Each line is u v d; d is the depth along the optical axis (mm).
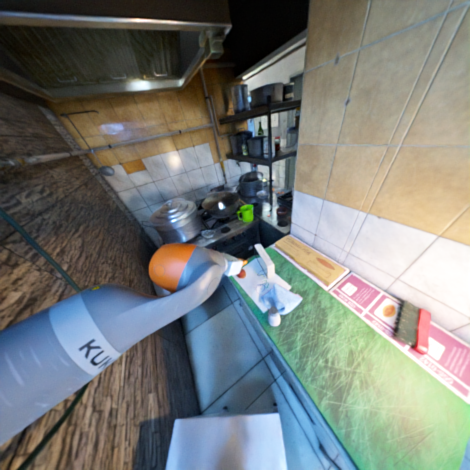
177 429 515
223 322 1519
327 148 645
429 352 516
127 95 1309
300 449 880
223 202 1386
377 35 405
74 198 891
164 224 1130
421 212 483
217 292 1805
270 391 1085
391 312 627
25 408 155
